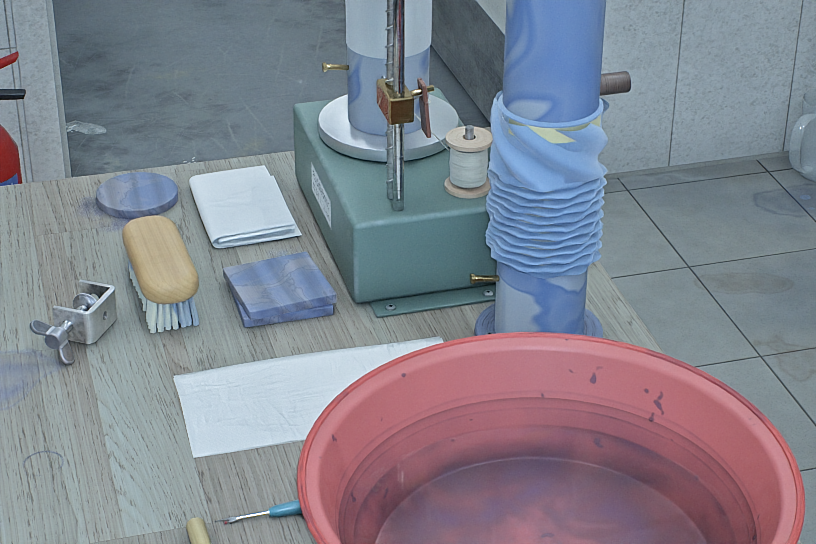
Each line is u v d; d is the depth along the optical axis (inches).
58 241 63.84
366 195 60.02
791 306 119.17
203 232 64.46
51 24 118.44
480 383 50.25
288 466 52.38
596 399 50.29
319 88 148.67
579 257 55.28
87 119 143.32
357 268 59.19
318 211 64.05
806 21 132.79
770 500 45.12
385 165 59.26
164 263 58.71
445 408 50.00
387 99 56.75
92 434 53.71
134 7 163.73
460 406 50.16
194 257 62.90
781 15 131.91
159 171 68.57
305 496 44.01
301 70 151.80
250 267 60.96
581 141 52.80
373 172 61.47
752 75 133.99
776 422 107.63
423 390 49.52
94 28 159.44
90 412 54.70
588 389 50.29
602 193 54.75
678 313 118.33
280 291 59.60
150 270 58.32
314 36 158.14
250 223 64.00
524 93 52.25
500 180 54.34
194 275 58.25
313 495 44.22
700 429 48.53
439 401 49.87
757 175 135.53
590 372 50.17
